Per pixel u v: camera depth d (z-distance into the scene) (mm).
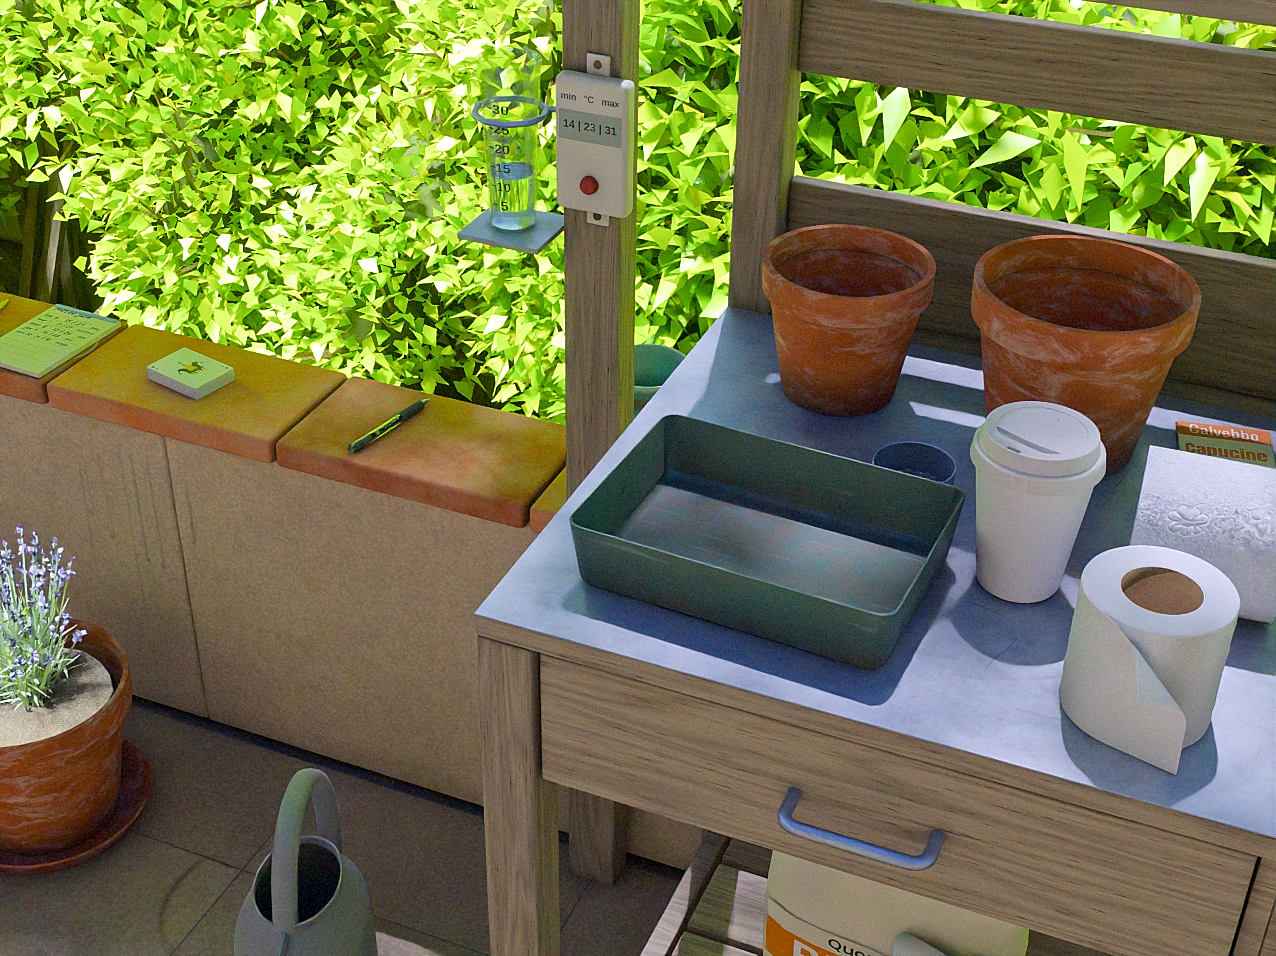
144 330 2243
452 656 2104
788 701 1126
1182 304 1335
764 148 1499
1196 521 1160
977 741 1096
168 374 2115
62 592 2341
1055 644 1180
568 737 1236
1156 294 1366
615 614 1200
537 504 1921
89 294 3184
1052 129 1974
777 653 1167
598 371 1726
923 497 1256
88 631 2186
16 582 2369
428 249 2381
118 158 2718
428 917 2066
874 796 1149
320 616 2161
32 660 1985
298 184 2545
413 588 2071
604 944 2035
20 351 2176
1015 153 2009
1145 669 1033
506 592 1219
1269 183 1988
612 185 1587
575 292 1689
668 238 2200
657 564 1178
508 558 1985
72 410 2127
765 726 1156
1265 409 1453
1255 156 1995
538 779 1274
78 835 2138
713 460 1322
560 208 2292
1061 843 1106
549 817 1317
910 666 1157
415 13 2316
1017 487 1149
